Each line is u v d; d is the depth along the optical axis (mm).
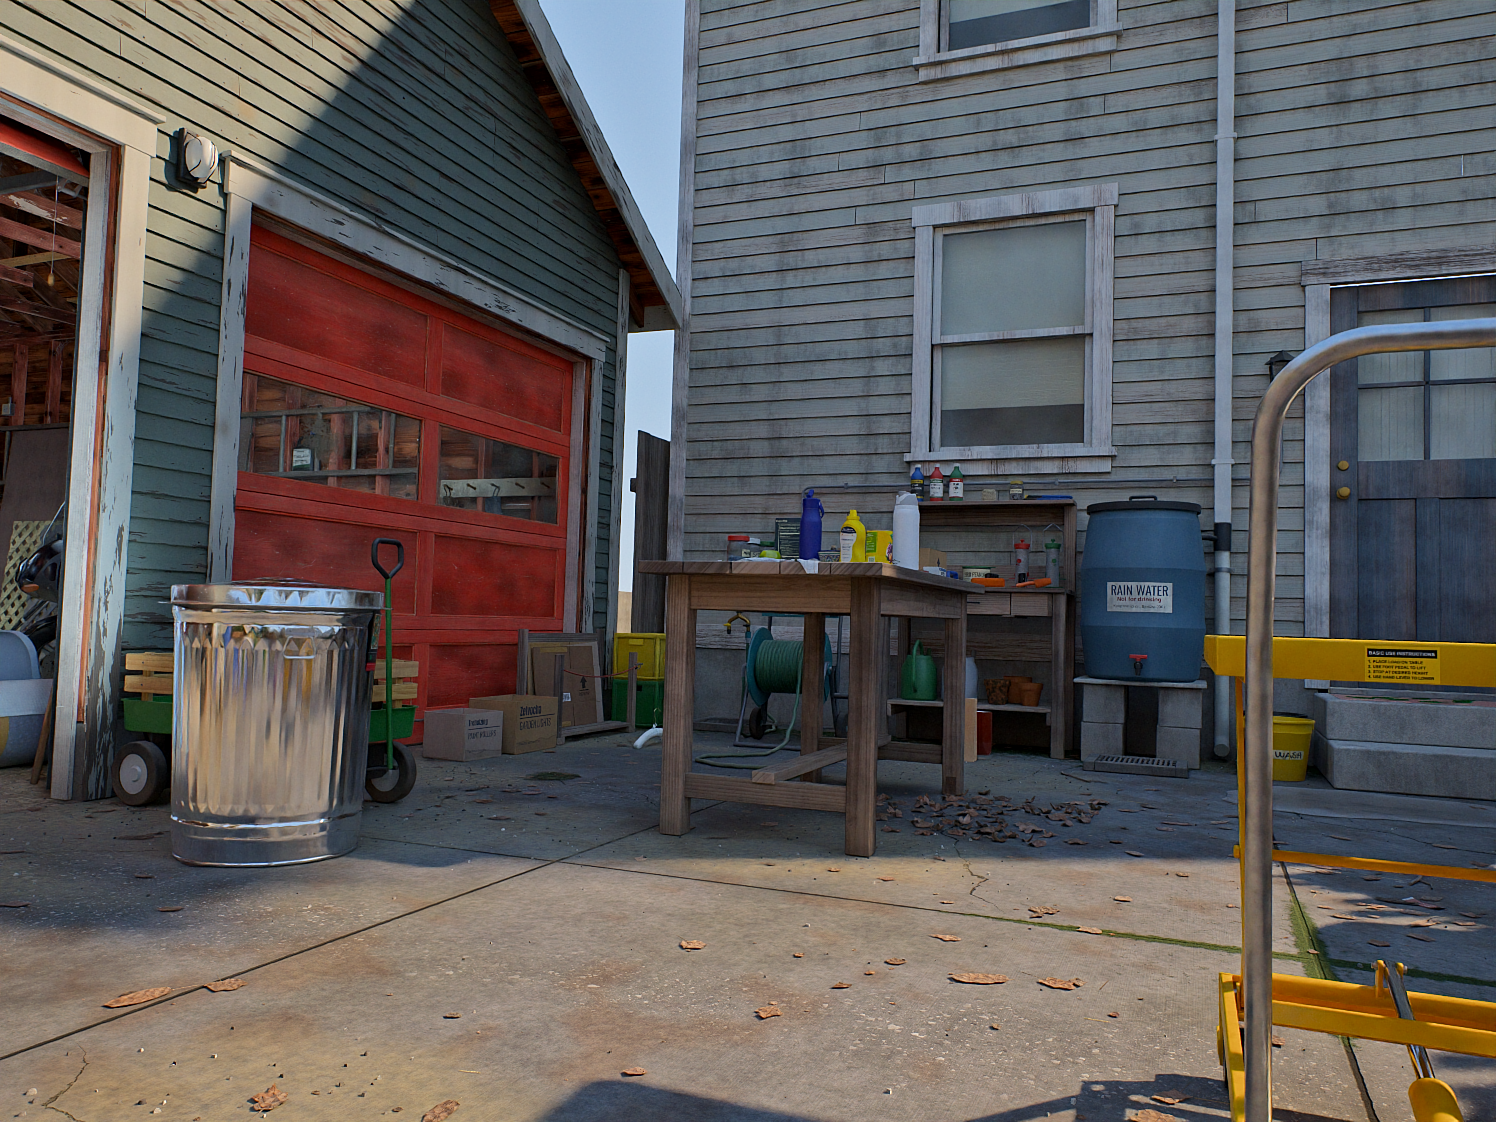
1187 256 5852
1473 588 5305
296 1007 1753
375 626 2922
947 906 2500
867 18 6629
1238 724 1511
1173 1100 1495
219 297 3985
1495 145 5345
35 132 3647
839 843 3178
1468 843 3485
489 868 2741
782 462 6658
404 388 5079
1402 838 3536
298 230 4378
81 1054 1551
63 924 2169
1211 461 5642
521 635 5471
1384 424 5531
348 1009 1751
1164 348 5865
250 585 2709
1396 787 4543
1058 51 6152
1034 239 6283
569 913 2349
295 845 2716
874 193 6539
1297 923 2448
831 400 6565
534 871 2722
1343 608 5496
